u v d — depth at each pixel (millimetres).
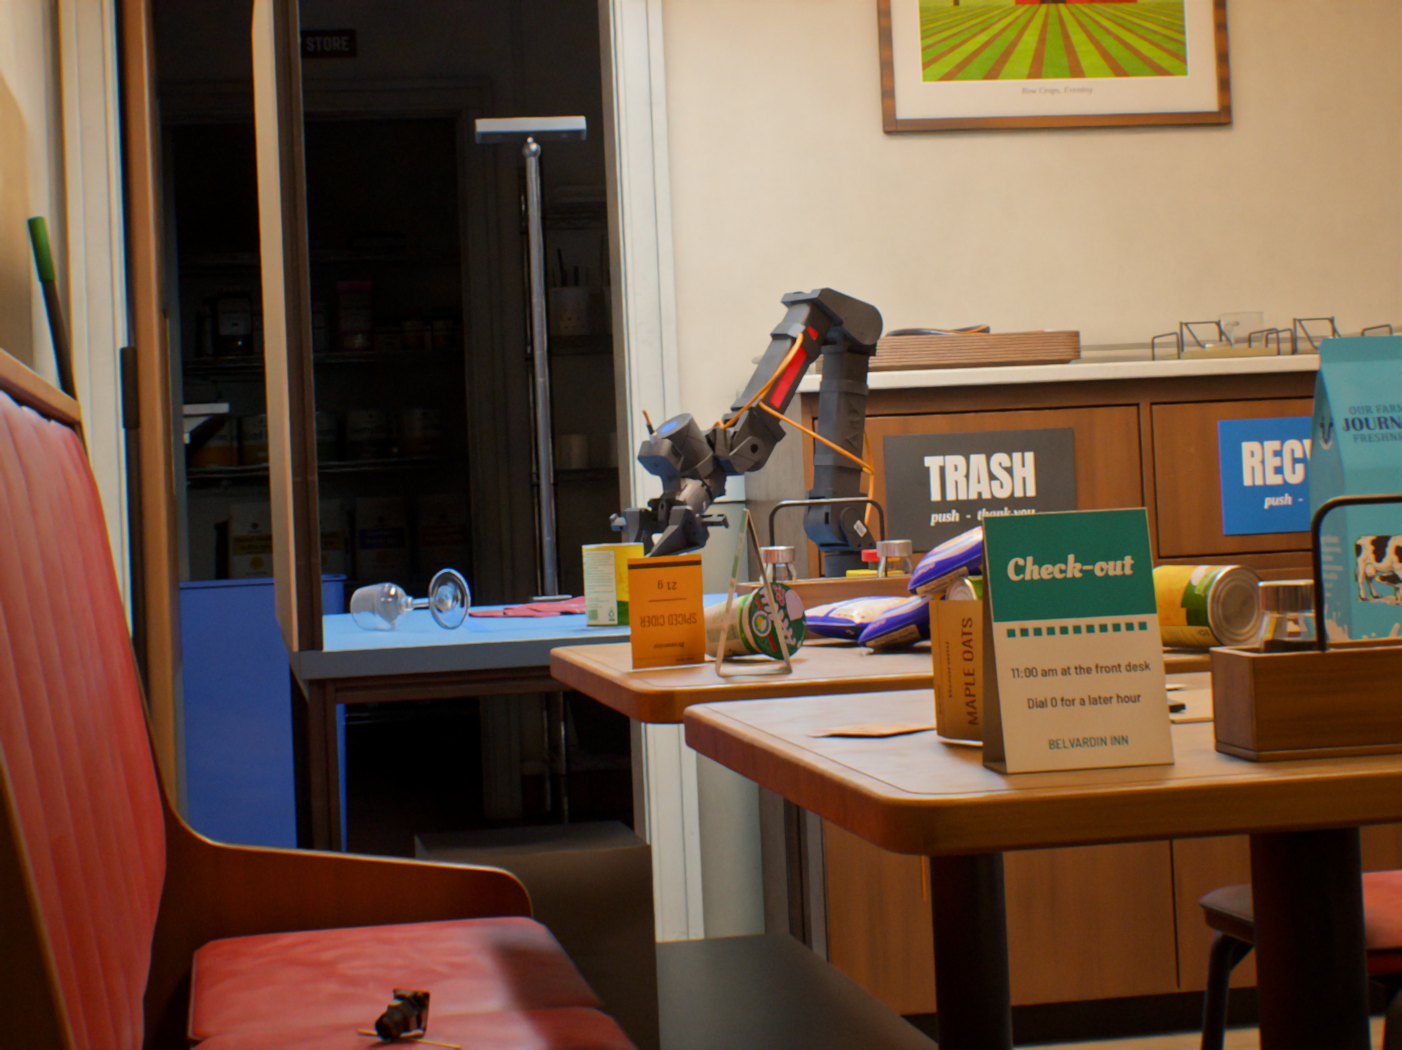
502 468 8188
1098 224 5240
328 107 8149
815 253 5144
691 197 5108
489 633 3541
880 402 4594
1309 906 1932
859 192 5163
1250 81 5304
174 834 3144
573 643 3381
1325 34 5334
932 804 1542
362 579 10093
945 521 4606
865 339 3844
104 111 4918
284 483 3443
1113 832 1554
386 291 10566
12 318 3901
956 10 5197
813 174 5150
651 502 3660
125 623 3051
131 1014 2030
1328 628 2293
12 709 1502
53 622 2032
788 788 1825
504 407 8198
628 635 3393
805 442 4569
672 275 5074
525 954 2887
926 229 5182
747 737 1975
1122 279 5244
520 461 8220
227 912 3150
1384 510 2251
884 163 5174
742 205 5124
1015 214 5213
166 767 4950
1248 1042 4551
